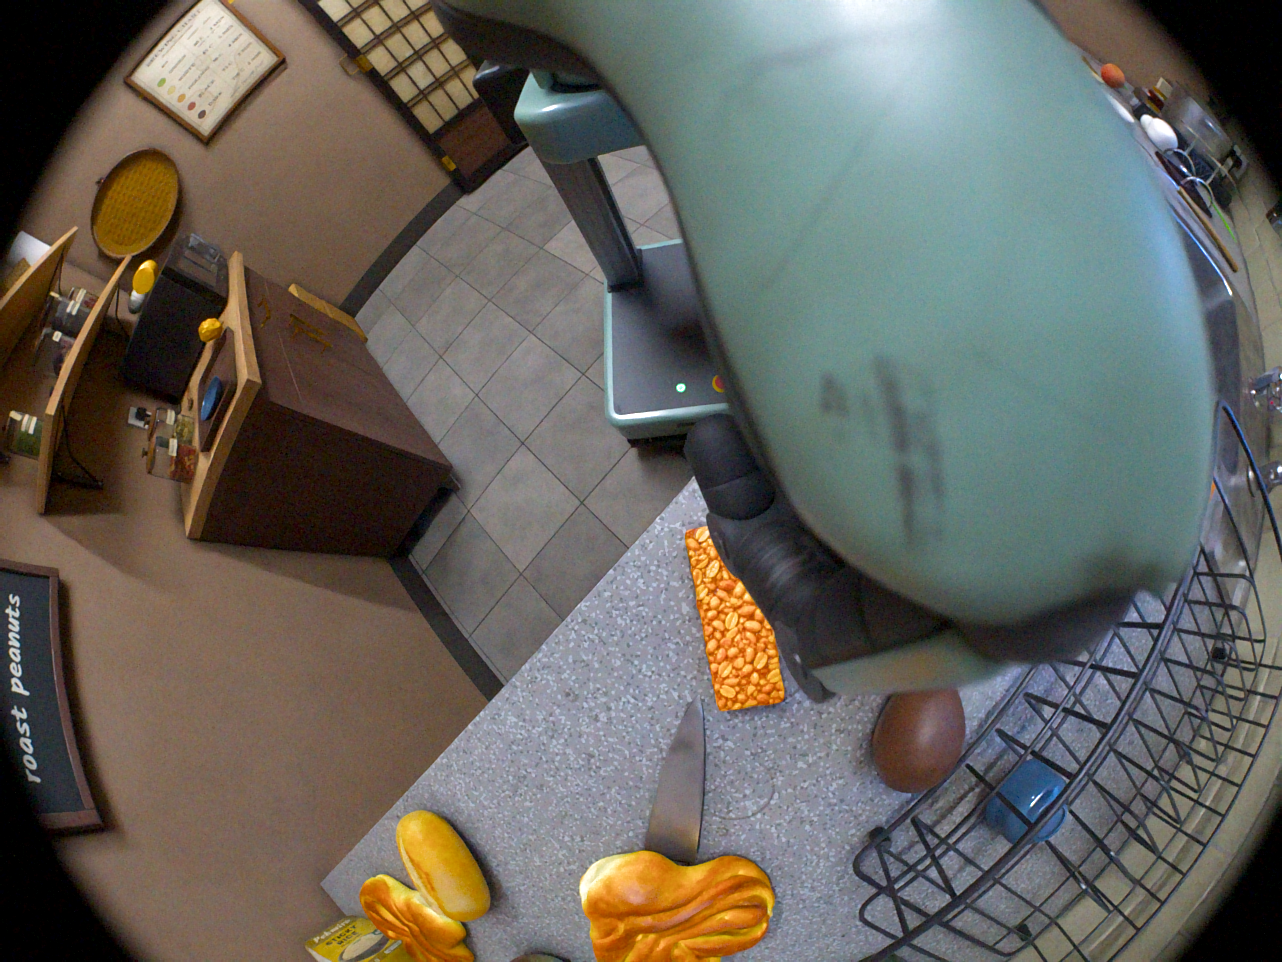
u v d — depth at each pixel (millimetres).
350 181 1166
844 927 195
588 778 263
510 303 1448
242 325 611
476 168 1553
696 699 256
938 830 198
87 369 324
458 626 1289
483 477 1348
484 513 1326
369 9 504
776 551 67
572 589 1220
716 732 251
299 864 313
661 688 264
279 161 820
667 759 251
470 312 1490
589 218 776
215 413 518
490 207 1601
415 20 684
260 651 580
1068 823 159
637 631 273
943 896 180
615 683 271
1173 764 120
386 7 544
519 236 1513
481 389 1411
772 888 218
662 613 271
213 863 182
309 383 814
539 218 1505
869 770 223
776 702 233
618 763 261
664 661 266
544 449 1310
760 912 184
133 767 161
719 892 193
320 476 839
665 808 244
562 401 1323
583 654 278
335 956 180
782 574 64
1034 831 93
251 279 862
